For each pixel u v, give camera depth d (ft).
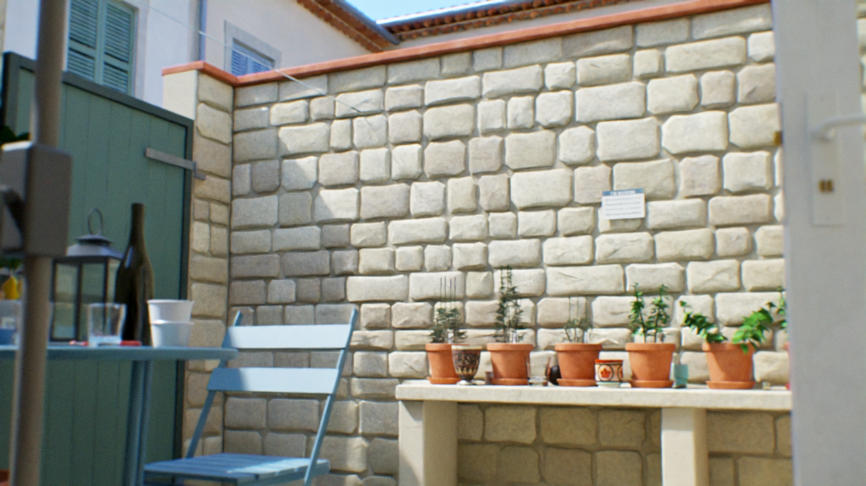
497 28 45.482
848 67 3.965
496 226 10.746
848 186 3.904
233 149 12.712
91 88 10.175
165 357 4.701
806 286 3.900
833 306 3.861
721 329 9.513
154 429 10.906
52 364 9.517
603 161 10.276
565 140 10.490
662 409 8.662
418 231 11.190
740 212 9.516
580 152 10.390
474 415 10.583
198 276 11.784
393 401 11.130
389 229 11.425
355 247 11.632
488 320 10.648
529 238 10.588
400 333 11.152
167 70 12.263
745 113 9.606
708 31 9.893
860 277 3.846
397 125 11.512
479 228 10.838
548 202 10.481
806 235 3.926
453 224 10.998
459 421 10.660
